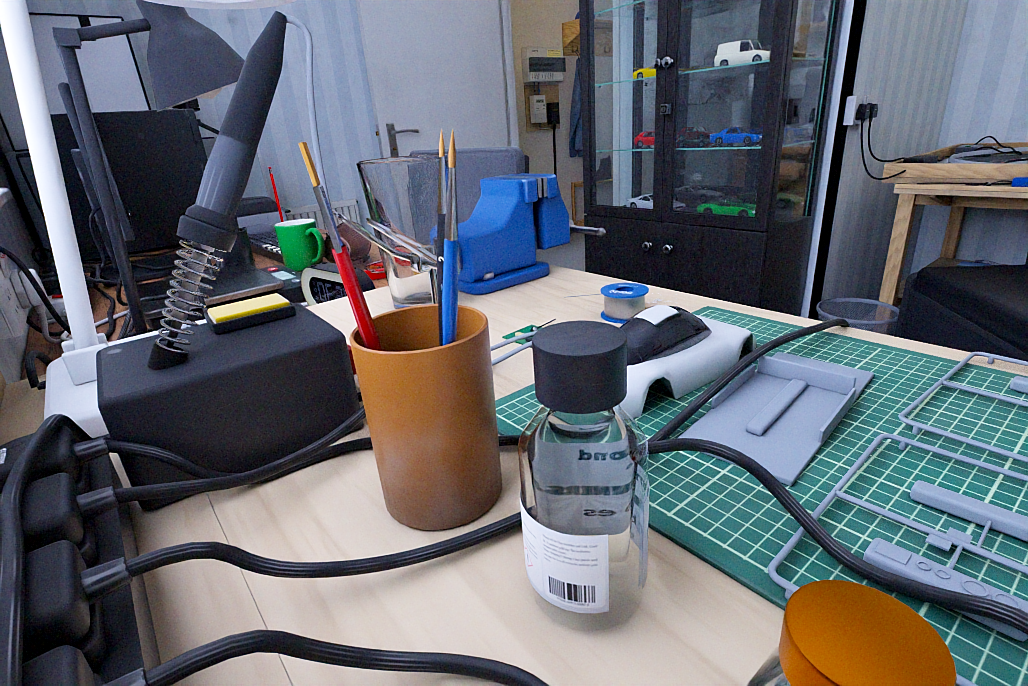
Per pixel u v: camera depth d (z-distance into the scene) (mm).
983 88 2266
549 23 4331
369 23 2318
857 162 1916
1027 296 1306
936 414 329
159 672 152
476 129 2818
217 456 314
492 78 2811
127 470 291
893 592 214
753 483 282
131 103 1551
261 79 301
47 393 416
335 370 345
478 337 247
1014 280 1420
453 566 248
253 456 327
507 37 2846
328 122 2462
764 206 1634
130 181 1390
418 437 248
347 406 357
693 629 209
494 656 204
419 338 298
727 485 282
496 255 659
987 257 2418
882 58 1830
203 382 299
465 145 2796
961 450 294
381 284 959
